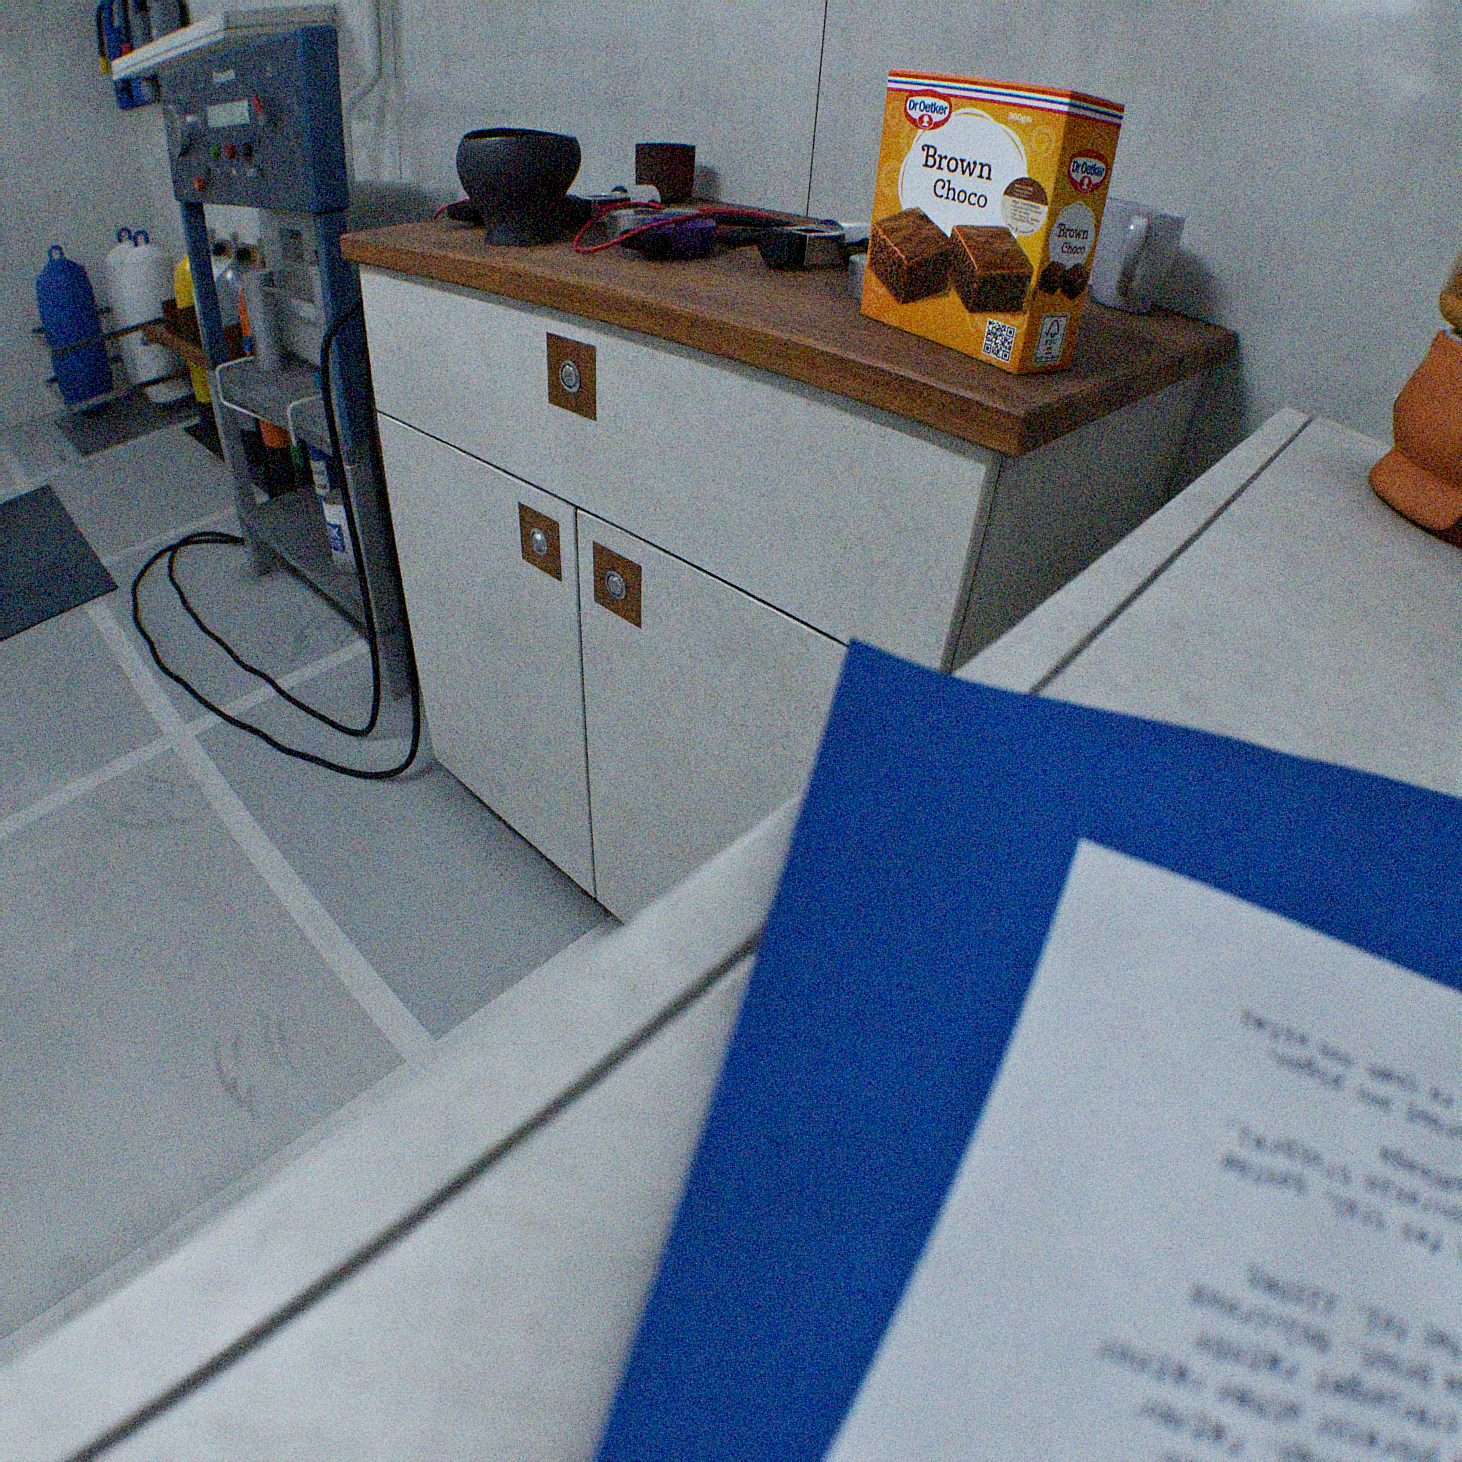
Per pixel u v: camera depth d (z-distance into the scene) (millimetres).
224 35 1342
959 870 148
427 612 1160
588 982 130
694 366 634
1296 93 613
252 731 1489
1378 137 584
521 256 743
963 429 497
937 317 556
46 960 1086
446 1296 92
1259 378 781
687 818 931
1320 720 191
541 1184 104
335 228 1063
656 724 890
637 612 825
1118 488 739
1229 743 179
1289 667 208
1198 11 629
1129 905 143
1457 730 193
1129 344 641
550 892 1276
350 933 1189
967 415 491
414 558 1116
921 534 568
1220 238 738
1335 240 661
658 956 135
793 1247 97
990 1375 86
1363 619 234
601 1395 84
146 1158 894
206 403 2516
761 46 961
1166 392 725
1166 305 812
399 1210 100
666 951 135
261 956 1142
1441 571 271
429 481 996
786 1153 106
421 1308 90
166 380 2594
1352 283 670
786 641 705
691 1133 111
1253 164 678
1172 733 181
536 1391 84
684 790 910
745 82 1005
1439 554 284
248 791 1386
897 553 589
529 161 717
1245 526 276
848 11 863
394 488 1069
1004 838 155
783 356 561
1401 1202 99
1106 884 146
